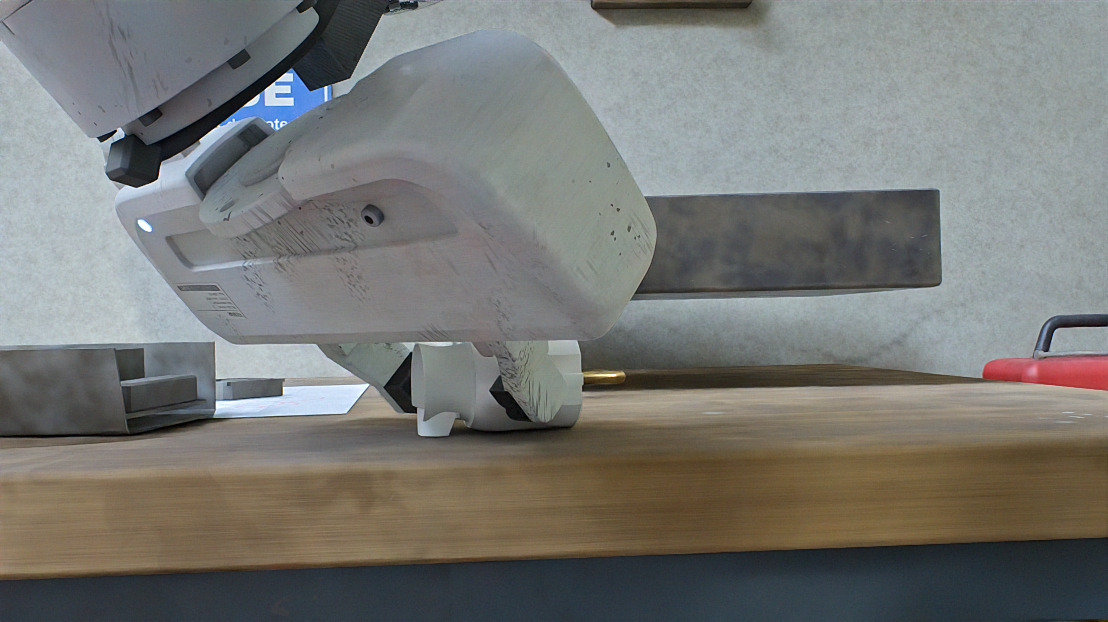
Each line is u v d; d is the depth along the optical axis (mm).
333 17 284
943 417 352
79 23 222
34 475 263
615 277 237
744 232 501
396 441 316
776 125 838
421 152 211
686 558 291
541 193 223
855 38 845
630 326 826
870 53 845
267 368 805
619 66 831
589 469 272
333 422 389
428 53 250
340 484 267
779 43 840
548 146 226
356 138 224
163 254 334
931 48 849
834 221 500
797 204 500
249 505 266
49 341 795
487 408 322
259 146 305
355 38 289
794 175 838
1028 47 855
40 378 349
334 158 225
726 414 384
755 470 275
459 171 211
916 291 843
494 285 246
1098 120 857
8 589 278
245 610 282
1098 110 857
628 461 273
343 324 304
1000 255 848
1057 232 852
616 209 239
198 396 420
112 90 231
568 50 829
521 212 218
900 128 845
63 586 279
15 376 349
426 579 286
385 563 268
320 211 267
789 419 358
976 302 846
